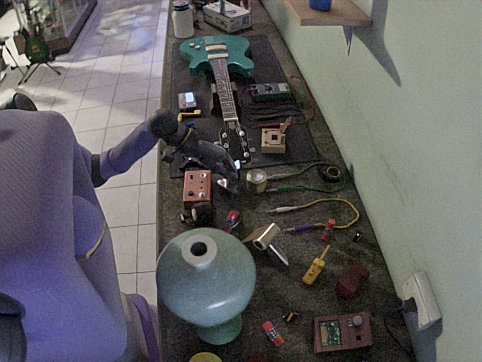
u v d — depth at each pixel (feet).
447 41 1.655
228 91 4.023
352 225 3.169
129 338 3.173
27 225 1.386
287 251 3.027
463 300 1.714
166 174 3.690
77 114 8.862
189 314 1.730
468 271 1.683
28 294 1.295
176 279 1.750
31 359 1.777
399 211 2.585
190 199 3.273
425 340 2.142
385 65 2.492
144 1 14.585
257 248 2.823
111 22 13.140
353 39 2.985
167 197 3.483
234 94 4.154
